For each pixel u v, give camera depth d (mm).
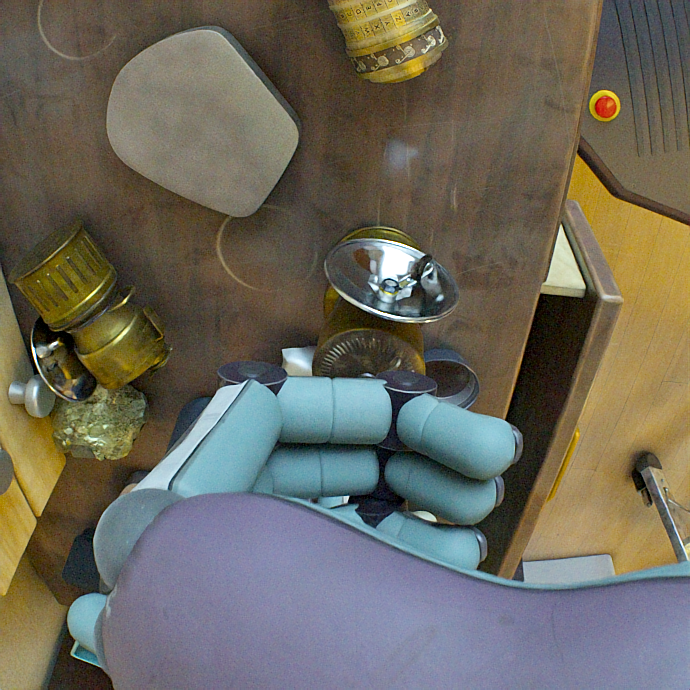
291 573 62
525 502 517
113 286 354
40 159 337
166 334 411
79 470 518
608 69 778
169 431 471
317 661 55
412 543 136
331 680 54
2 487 352
